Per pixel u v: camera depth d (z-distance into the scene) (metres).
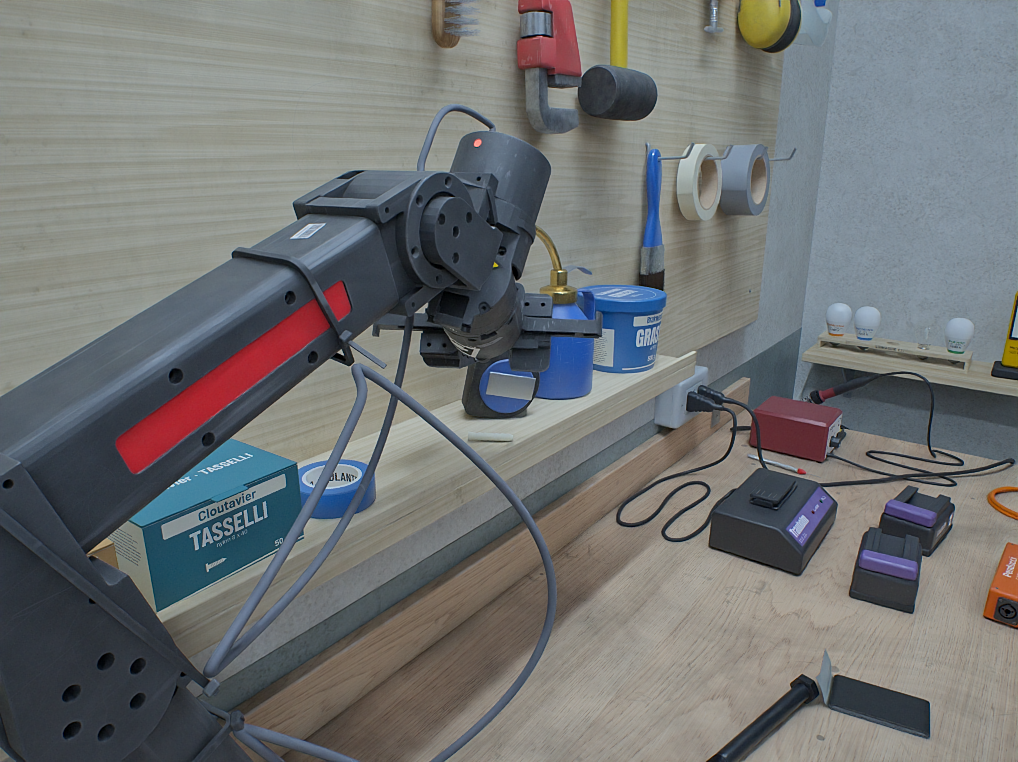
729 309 1.356
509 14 0.704
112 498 0.249
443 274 0.382
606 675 0.774
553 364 0.740
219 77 0.481
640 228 1.008
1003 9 1.505
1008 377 1.547
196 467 0.453
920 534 1.000
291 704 0.660
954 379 1.560
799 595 0.916
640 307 0.815
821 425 1.294
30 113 0.396
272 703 0.641
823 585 0.937
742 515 0.992
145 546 0.384
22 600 0.212
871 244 1.778
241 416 0.291
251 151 0.511
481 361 0.532
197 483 0.431
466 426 0.679
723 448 1.382
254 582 0.414
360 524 0.476
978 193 1.615
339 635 0.721
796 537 0.961
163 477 0.265
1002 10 1.506
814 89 1.652
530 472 0.958
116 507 0.251
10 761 0.482
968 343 1.596
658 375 0.815
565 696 0.743
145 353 0.261
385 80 0.596
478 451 0.622
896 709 0.710
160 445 0.263
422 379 0.702
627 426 1.171
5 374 0.411
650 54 0.942
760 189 1.221
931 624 0.855
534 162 0.440
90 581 0.230
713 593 0.921
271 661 0.656
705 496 1.175
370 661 0.738
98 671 0.237
